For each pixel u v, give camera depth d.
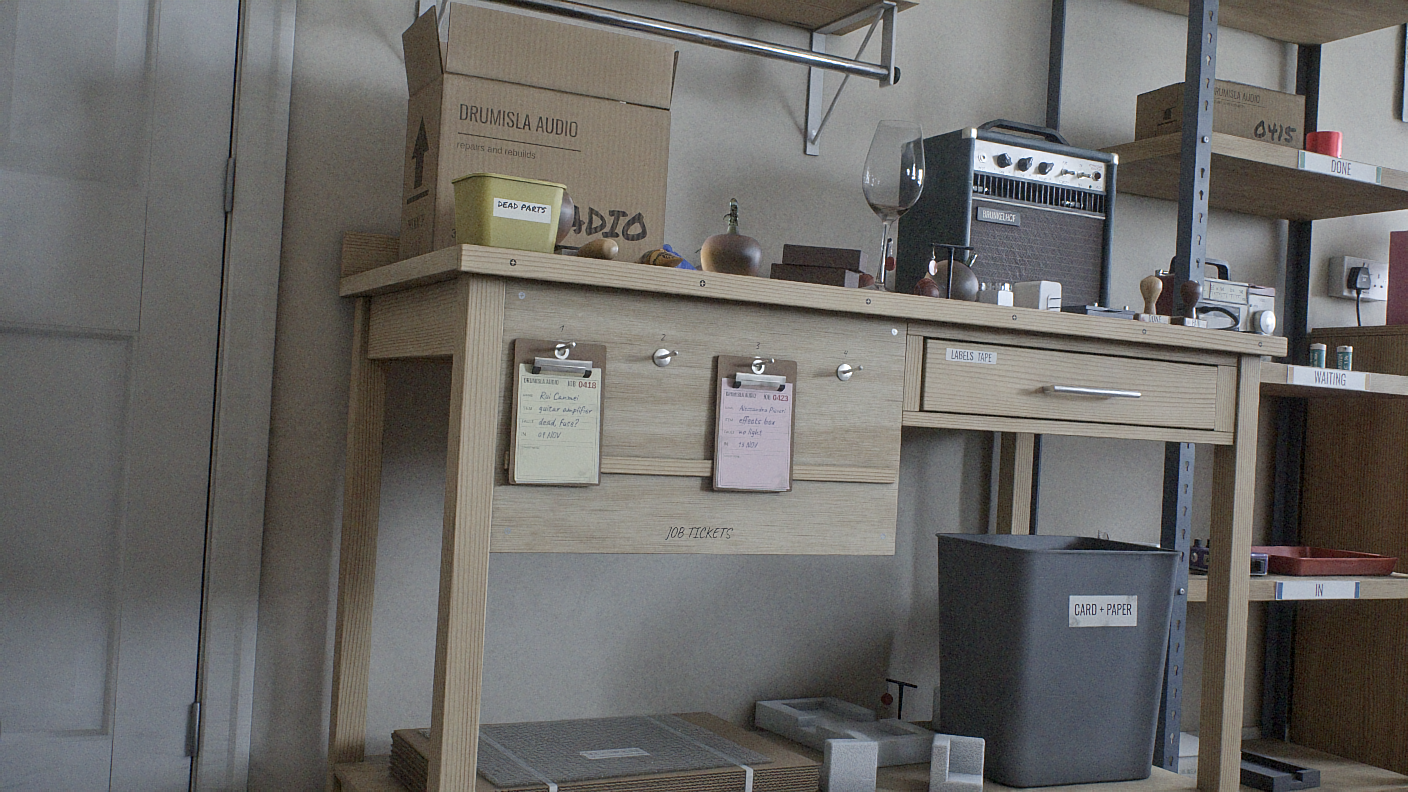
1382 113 3.097
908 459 2.507
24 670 1.846
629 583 2.252
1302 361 2.917
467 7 1.714
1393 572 2.689
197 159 1.935
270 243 1.964
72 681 1.874
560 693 2.199
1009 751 2.034
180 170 1.925
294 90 1.994
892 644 2.496
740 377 1.659
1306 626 2.941
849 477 1.744
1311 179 2.477
